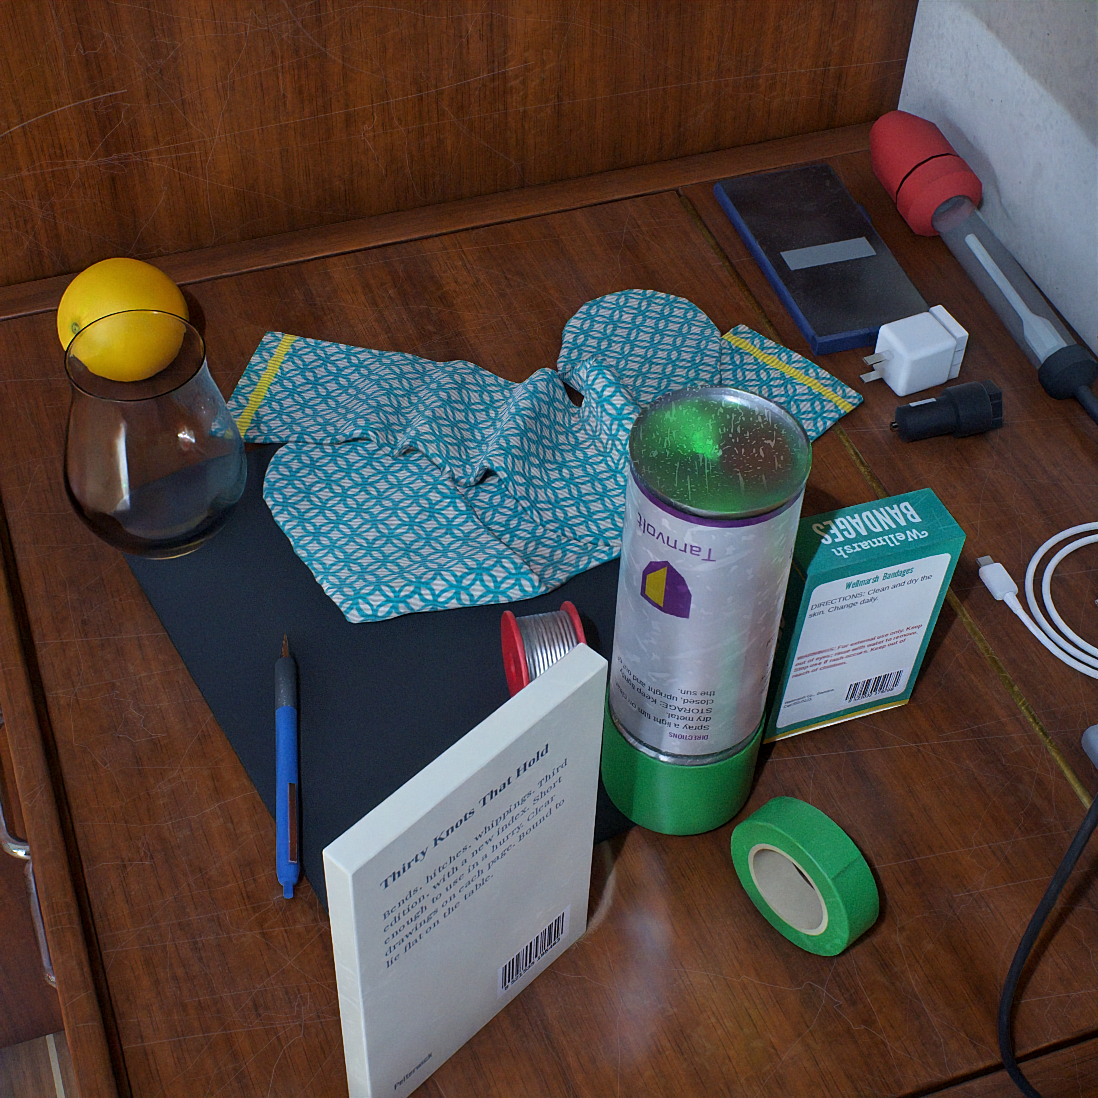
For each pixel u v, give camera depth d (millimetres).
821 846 709
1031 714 835
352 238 1065
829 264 1043
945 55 1096
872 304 1019
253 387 968
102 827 782
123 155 998
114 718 822
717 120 1123
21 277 1031
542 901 697
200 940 746
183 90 983
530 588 862
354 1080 674
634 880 771
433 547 881
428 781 589
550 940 726
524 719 607
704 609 673
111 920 751
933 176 1046
